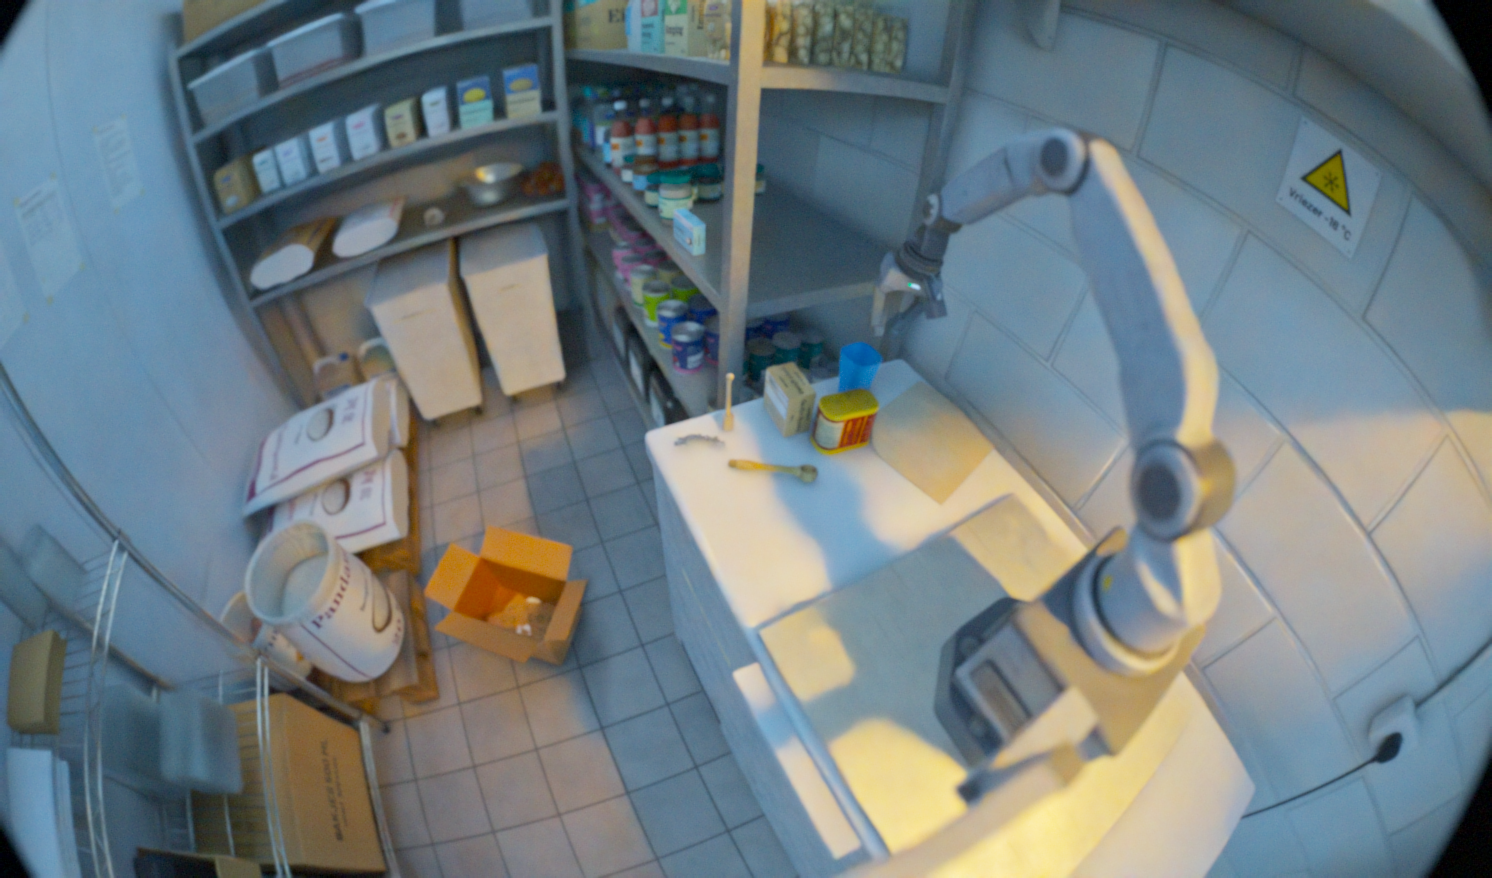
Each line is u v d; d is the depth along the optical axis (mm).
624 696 1289
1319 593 335
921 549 658
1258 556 445
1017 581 618
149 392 794
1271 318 376
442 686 1241
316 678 1037
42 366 328
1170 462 271
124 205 599
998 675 394
